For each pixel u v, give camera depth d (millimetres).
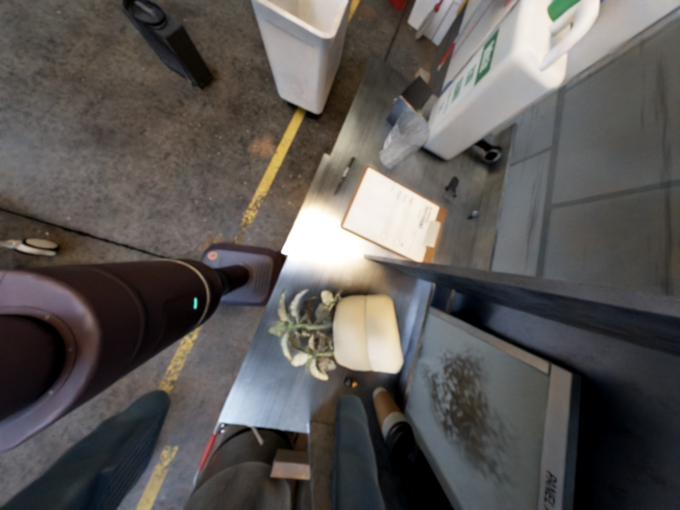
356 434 78
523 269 373
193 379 1003
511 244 414
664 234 235
